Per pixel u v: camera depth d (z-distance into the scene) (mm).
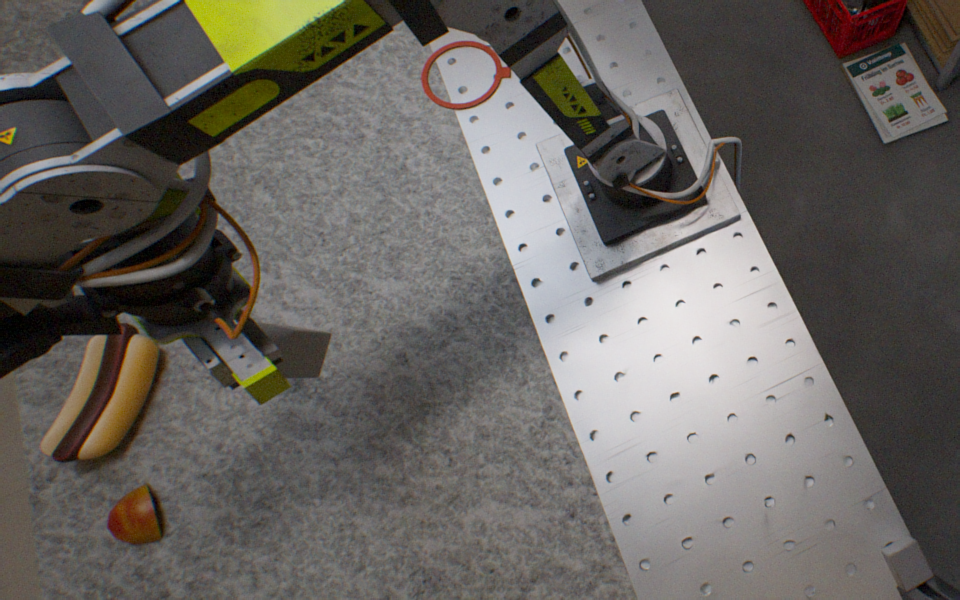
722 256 789
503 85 858
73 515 686
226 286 451
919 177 1835
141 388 702
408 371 737
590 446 716
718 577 678
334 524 686
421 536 684
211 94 322
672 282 777
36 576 669
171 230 373
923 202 1811
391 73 859
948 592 593
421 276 772
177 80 323
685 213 787
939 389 1649
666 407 731
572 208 786
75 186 316
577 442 716
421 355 743
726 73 1930
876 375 1658
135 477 698
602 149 628
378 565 674
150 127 316
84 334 404
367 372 736
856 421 1621
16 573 670
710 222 784
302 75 345
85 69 318
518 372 739
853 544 690
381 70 860
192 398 724
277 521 686
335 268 774
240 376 431
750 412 731
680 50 1953
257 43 322
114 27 331
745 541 689
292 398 726
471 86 857
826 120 1887
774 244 1764
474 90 855
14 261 328
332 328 751
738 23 1987
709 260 787
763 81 1924
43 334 381
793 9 2007
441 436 716
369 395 728
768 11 2003
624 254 769
